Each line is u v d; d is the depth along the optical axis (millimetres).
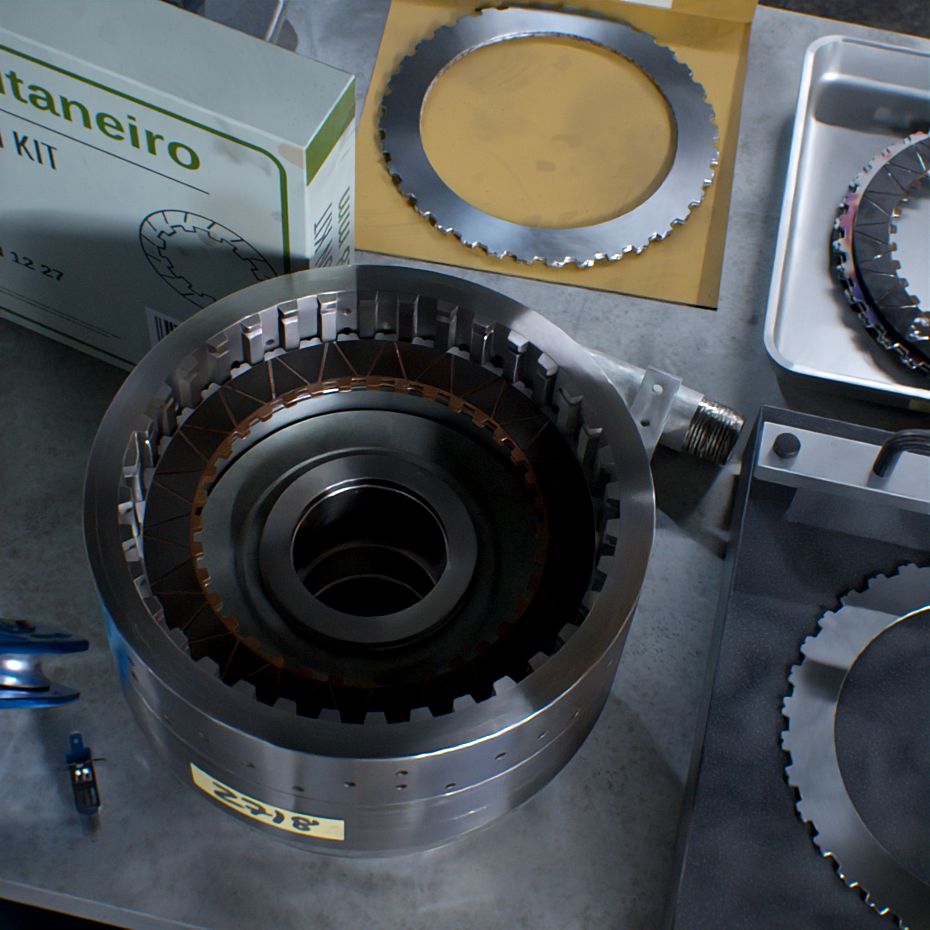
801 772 853
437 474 850
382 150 1097
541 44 1153
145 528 796
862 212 1081
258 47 809
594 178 1100
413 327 847
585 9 1170
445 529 826
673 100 1129
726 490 996
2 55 822
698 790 849
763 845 837
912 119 1137
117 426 788
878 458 895
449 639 808
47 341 1023
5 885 874
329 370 841
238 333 826
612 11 1170
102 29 809
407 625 800
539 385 829
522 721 729
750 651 886
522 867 883
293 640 804
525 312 829
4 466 981
